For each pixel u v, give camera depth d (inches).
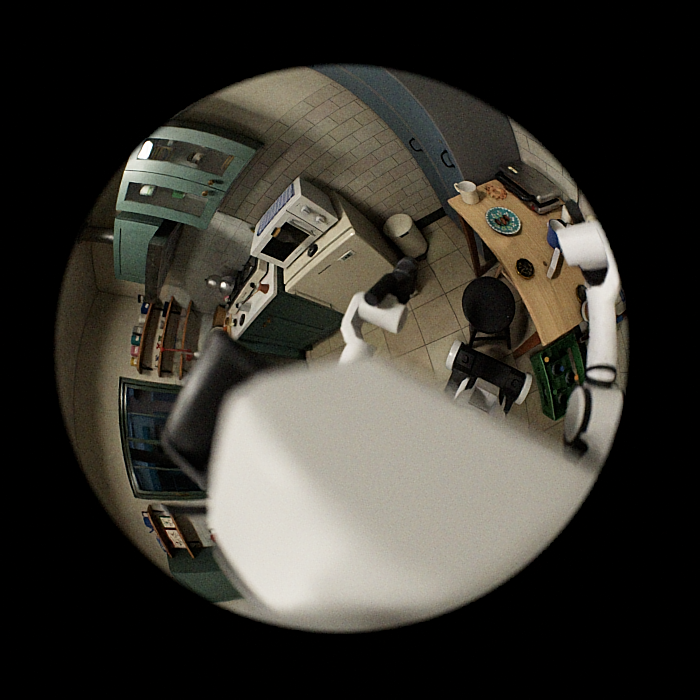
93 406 18.88
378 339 63.98
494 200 16.60
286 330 63.53
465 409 2.06
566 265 9.61
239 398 2.73
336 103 13.44
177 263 44.26
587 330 14.27
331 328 69.11
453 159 15.28
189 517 32.19
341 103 13.51
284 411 2.44
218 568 17.33
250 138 18.27
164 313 53.60
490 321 27.46
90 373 20.91
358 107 14.81
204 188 20.44
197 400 5.24
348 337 16.67
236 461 2.31
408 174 35.30
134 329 41.22
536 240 12.83
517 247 15.39
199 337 69.19
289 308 52.70
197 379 5.45
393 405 2.35
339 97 11.56
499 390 19.56
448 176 22.80
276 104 10.94
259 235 35.42
